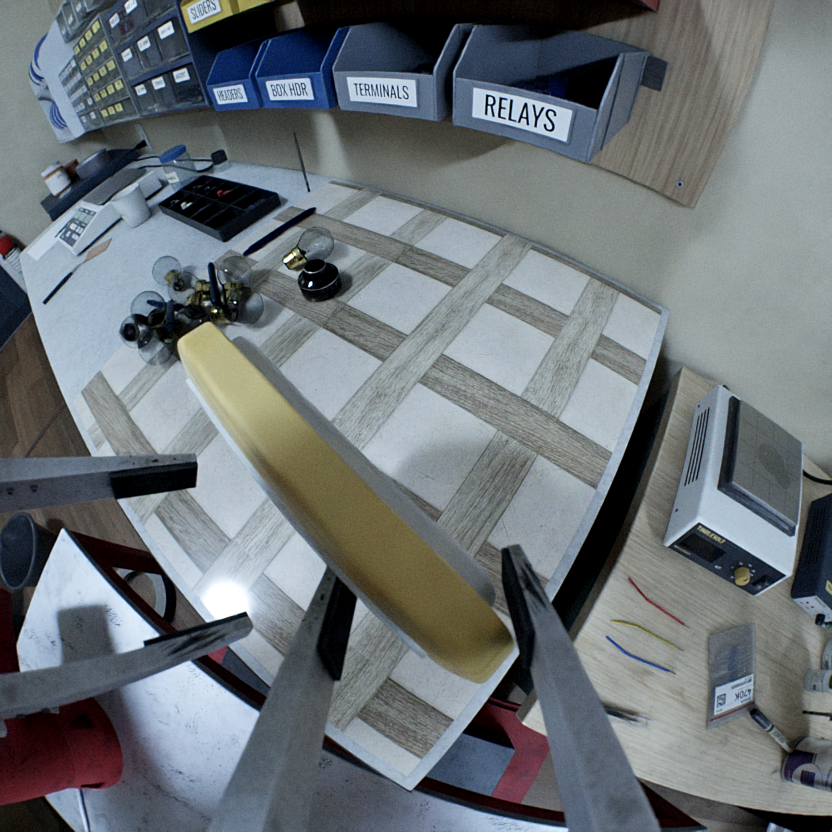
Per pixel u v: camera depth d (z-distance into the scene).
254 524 0.282
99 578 0.339
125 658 0.060
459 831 0.211
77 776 0.158
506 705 0.715
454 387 0.336
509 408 0.323
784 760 0.150
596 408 0.319
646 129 0.236
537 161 0.350
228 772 0.240
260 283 0.423
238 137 0.594
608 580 0.301
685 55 0.154
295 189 0.548
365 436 0.317
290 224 0.474
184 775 0.230
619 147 0.269
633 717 0.232
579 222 0.382
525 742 0.651
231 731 0.265
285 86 0.245
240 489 0.297
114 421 0.337
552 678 0.054
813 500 0.305
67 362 0.395
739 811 0.458
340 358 0.358
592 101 0.195
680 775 0.188
